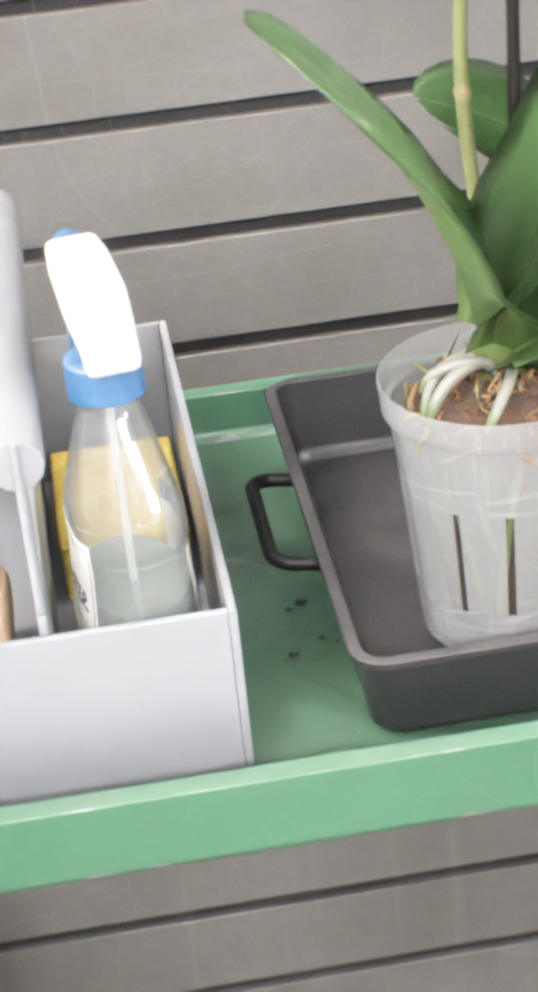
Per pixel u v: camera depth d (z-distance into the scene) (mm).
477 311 954
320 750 978
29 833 906
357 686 1021
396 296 1312
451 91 976
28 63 1204
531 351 953
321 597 1095
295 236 1281
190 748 945
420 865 1536
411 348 1331
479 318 959
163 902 1515
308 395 1213
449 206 932
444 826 1522
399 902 1550
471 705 976
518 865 1552
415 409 991
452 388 970
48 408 1202
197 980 1556
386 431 1229
